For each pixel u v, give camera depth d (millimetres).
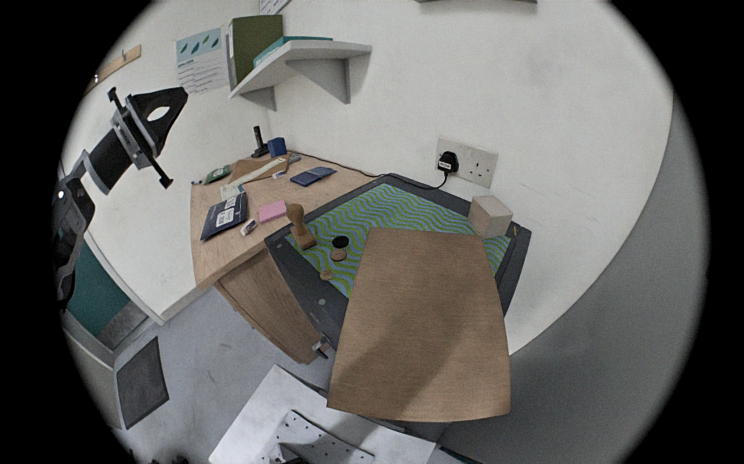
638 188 142
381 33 332
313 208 492
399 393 168
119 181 378
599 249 257
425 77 355
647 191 125
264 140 1049
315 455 245
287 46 253
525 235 355
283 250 335
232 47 387
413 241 339
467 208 427
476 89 302
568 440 86
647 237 122
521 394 320
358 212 415
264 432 271
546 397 221
